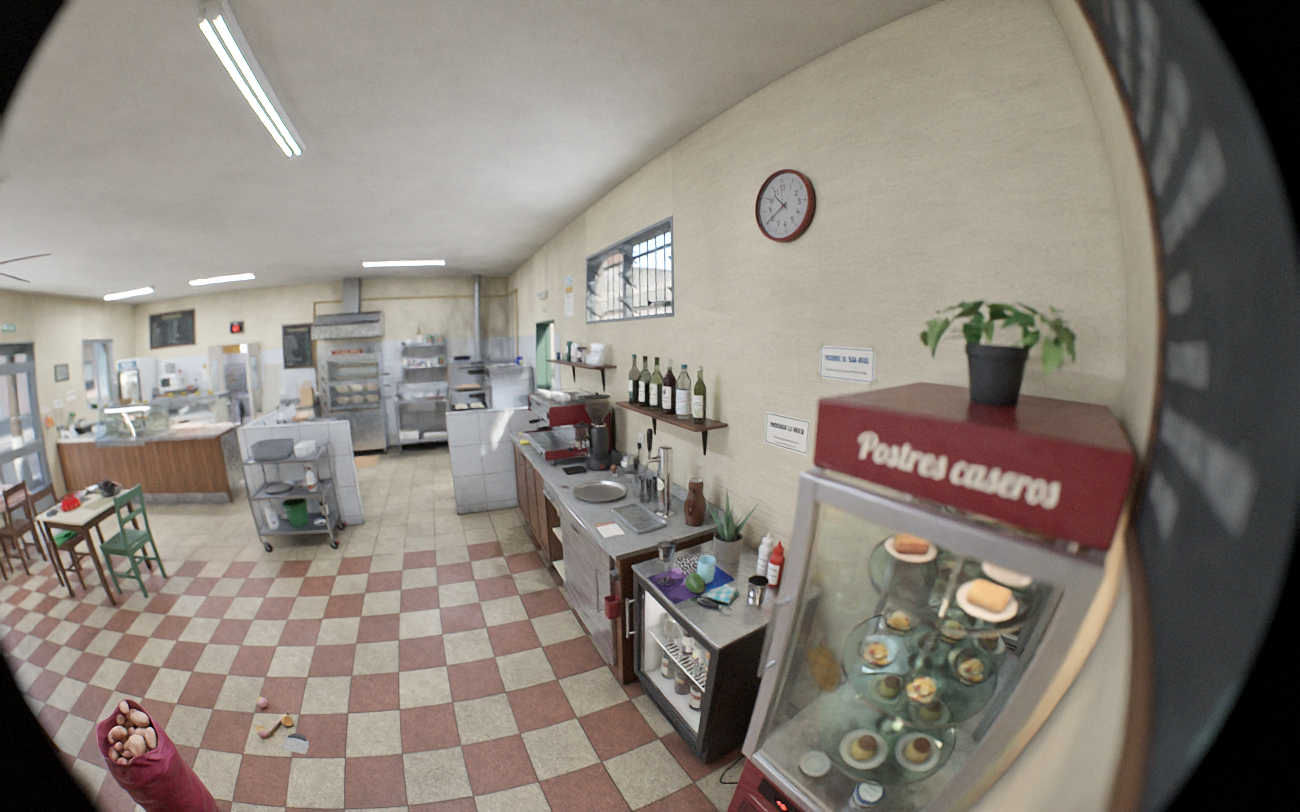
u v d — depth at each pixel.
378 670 1.592
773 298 1.559
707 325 1.970
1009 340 0.745
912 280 1.006
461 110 1.536
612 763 1.235
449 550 3.097
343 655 1.621
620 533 1.825
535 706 1.561
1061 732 0.155
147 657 0.788
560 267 4.073
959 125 0.744
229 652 1.240
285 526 2.641
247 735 0.798
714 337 1.927
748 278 1.679
